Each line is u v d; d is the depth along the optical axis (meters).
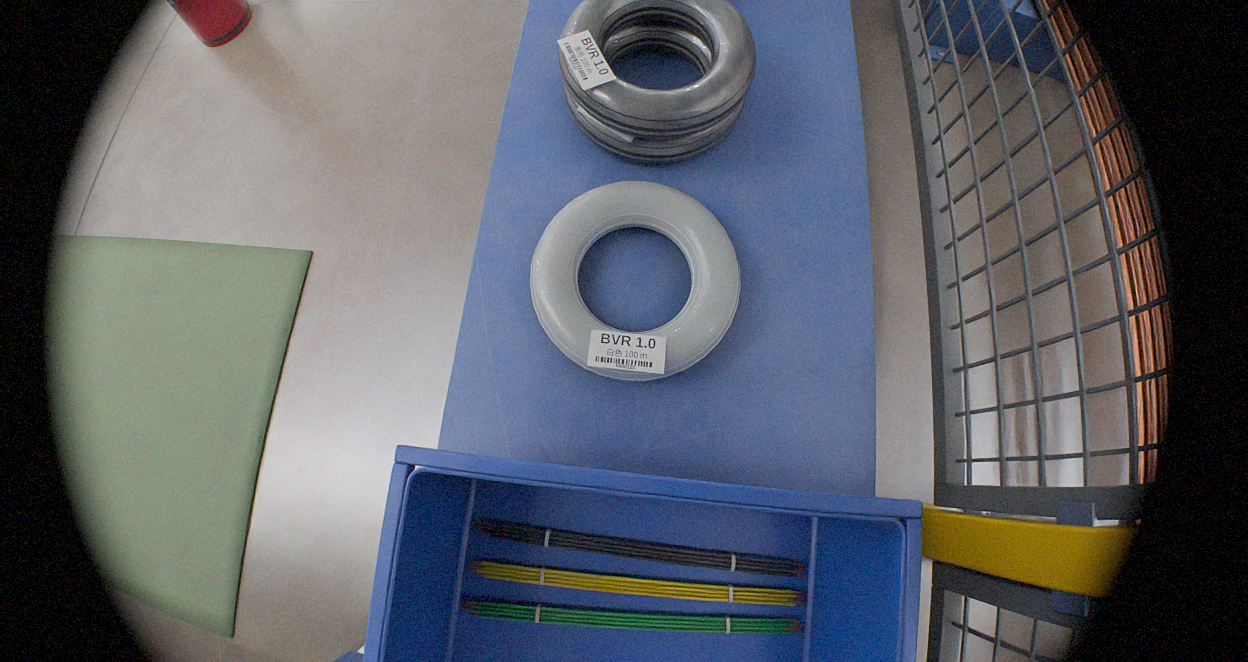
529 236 0.526
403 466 0.322
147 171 0.752
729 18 0.487
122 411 0.641
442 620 0.406
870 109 0.756
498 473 0.320
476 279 0.514
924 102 0.614
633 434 0.472
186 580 0.582
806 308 0.502
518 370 0.489
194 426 0.636
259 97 0.781
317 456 0.630
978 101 0.763
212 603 0.576
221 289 0.687
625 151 0.518
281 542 0.602
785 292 0.506
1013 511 0.390
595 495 0.455
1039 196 0.717
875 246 0.696
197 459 0.624
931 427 0.630
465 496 0.447
